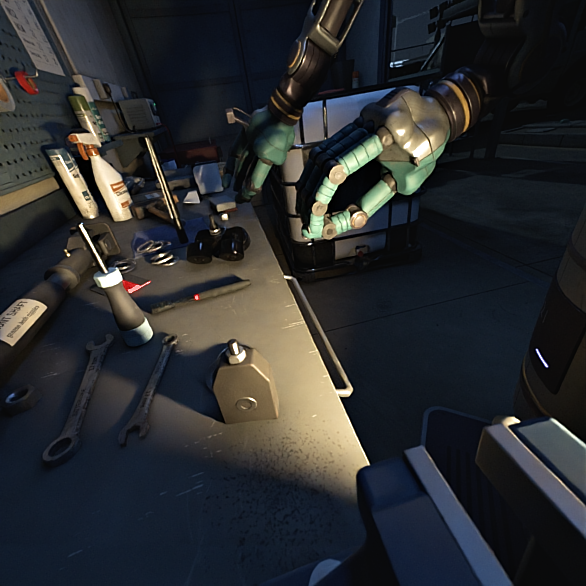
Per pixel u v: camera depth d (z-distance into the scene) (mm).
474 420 967
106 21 2773
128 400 397
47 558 272
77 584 254
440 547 114
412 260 2382
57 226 1136
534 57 432
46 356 499
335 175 446
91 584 253
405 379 1473
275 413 338
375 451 1206
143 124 2222
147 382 419
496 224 2812
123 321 461
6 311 490
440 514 122
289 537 254
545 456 137
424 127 443
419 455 140
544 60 430
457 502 124
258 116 749
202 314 542
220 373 304
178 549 259
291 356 424
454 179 4177
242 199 882
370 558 134
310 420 337
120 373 441
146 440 345
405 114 426
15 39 1238
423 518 121
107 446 346
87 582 254
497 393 1359
